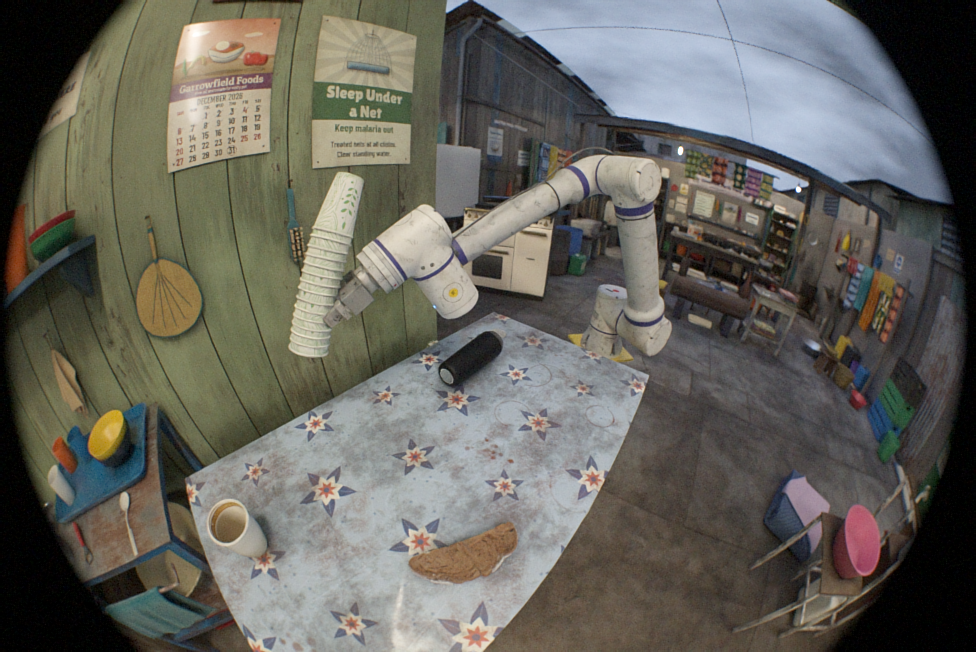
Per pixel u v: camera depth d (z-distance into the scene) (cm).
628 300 94.4
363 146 83.3
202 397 63.2
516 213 70.1
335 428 55.7
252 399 79.8
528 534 39.0
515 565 34.1
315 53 53.9
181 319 52.6
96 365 28.0
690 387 182.1
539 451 55.0
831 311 242.1
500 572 33.0
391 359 131.4
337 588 26.9
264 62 43.7
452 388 71.0
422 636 22.7
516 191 529.7
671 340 243.3
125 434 27.9
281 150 63.0
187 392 58.3
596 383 74.9
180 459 55.9
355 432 55.6
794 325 301.8
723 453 125.0
